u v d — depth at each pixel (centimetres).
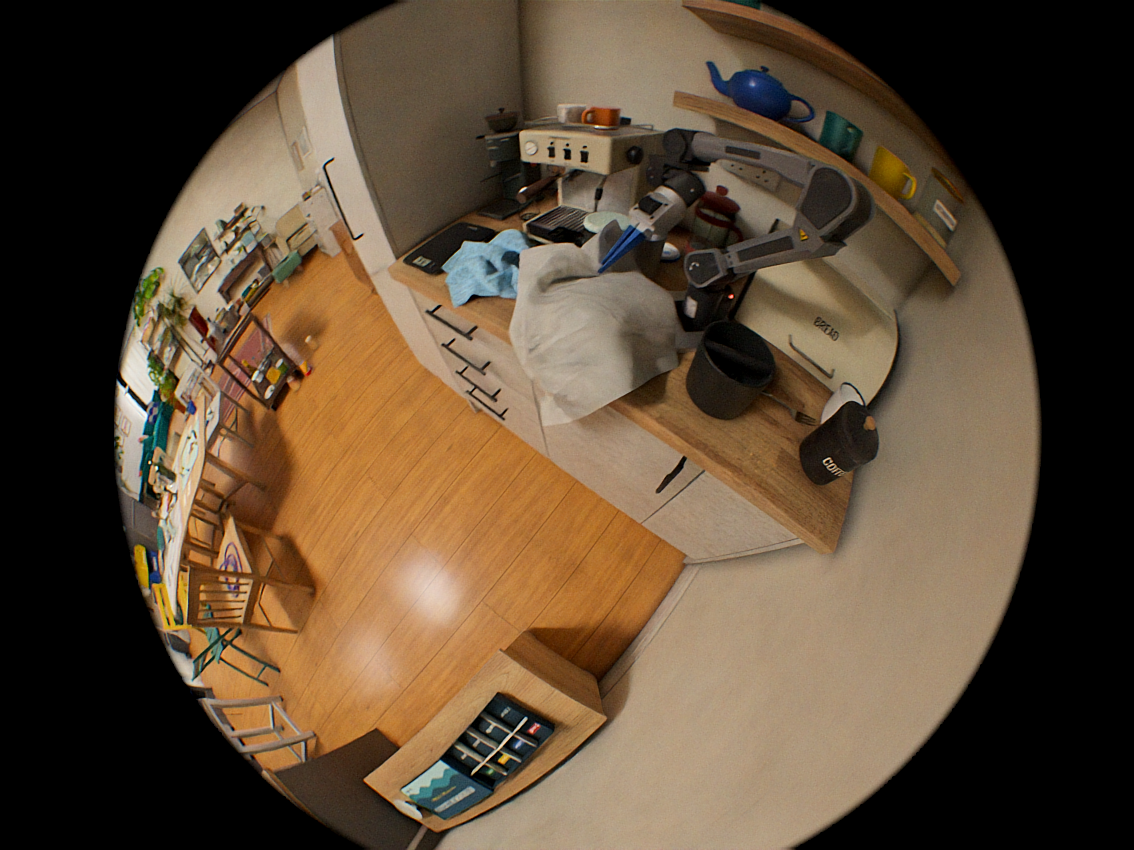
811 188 17.2
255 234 170.5
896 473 30.7
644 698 62.8
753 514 55.1
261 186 123.5
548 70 41.9
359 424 148.3
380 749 62.5
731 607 63.7
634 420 50.5
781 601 45.8
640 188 53.7
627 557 122.9
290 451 140.4
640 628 109.8
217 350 93.5
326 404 154.5
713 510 65.8
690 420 47.1
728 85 23.0
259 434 145.3
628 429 63.3
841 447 33.6
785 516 40.8
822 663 23.8
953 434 17.5
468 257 63.4
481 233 68.1
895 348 36.6
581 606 114.4
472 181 70.4
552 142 41.3
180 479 52.0
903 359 36.9
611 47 29.0
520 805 40.2
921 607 12.6
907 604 15.4
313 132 28.5
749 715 28.0
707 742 29.5
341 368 166.1
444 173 60.7
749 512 55.7
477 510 130.8
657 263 58.1
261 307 223.5
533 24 23.3
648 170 40.3
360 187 46.1
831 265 42.7
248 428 147.5
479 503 132.2
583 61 36.2
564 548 124.7
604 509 131.6
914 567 17.6
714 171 52.7
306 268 243.1
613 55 31.7
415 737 51.4
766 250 29.8
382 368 164.3
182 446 60.1
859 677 15.3
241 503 121.4
